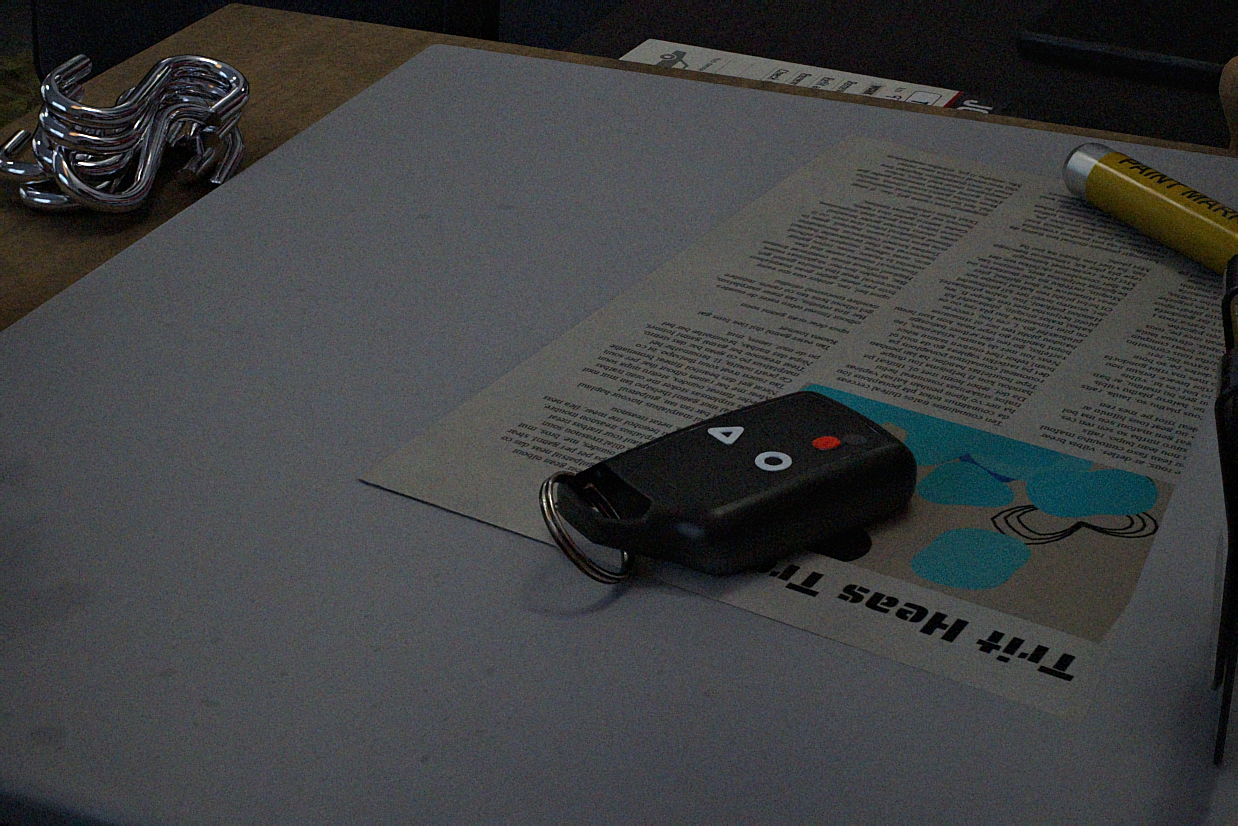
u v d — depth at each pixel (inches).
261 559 17.50
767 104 26.46
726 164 24.79
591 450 18.99
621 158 24.95
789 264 22.37
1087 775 15.07
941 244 22.82
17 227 24.40
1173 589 17.11
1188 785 14.97
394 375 20.28
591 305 21.58
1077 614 16.80
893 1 50.22
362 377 20.24
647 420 19.47
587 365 20.39
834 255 22.57
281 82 28.48
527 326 21.17
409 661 16.26
